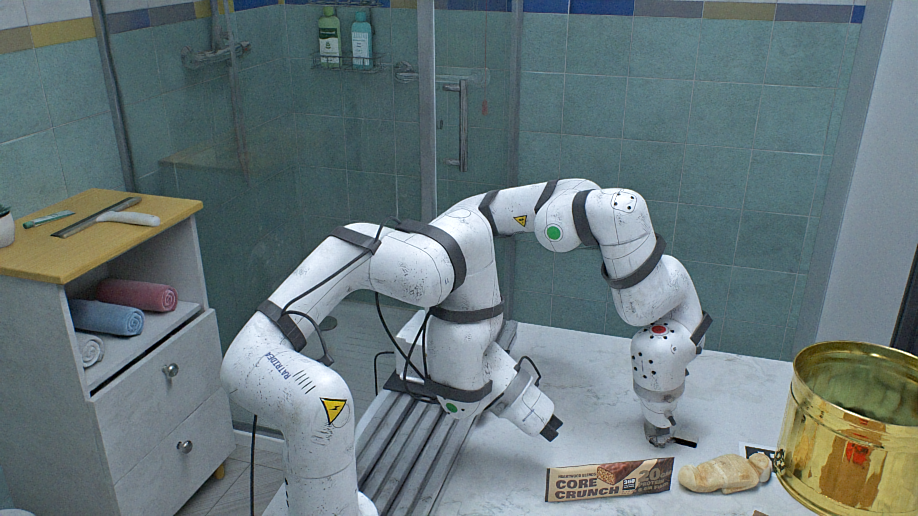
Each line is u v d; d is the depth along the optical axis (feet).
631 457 3.795
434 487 3.401
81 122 6.105
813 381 3.785
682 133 7.856
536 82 8.116
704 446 3.875
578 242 3.533
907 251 6.610
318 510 2.648
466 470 3.705
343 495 2.673
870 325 6.968
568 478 3.428
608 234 3.406
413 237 2.899
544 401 3.476
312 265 2.932
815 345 3.683
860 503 3.289
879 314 6.902
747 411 4.154
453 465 3.662
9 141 5.489
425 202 5.807
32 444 5.539
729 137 7.727
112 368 5.428
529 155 8.469
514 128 8.172
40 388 5.249
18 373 5.258
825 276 7.091
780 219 7.898
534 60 8.028
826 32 7.082
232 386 2.662
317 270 2.932
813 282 7.651
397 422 3.877
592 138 8.170
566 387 4.369
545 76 8.060
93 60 6.143
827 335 7.130
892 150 6.327
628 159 8.140
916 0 5.855
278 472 7.127
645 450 3.846
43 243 5.196
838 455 3.270
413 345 3.196
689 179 8.024
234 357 2.687
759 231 8.015
